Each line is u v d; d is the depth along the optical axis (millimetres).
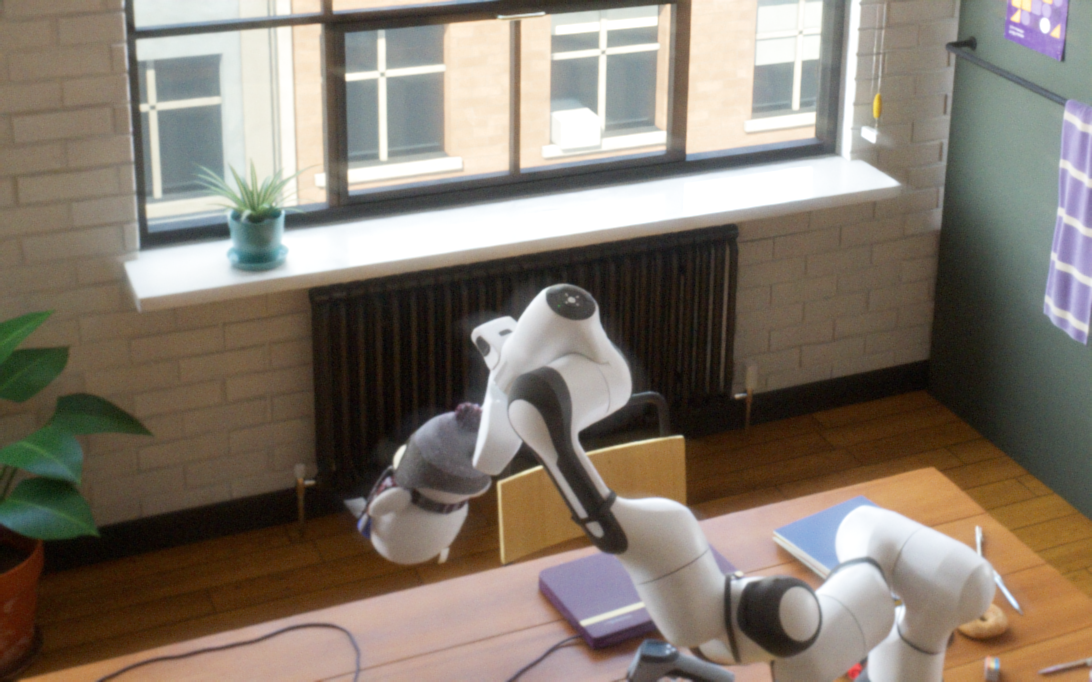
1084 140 4441
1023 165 4871
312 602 4263
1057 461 4867
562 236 4475
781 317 5147
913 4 5038
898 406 5351
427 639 2916
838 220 5140
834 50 5055
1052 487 4901
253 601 4257
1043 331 4865
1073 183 4491
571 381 2236
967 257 5166
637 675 2795
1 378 3979
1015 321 4980
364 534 2528
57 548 4323
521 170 4735
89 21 4005
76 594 4256
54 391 4218
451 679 2817
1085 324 4514
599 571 3080
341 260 4264
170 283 4098
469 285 4574
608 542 2232
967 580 2468
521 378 2236
